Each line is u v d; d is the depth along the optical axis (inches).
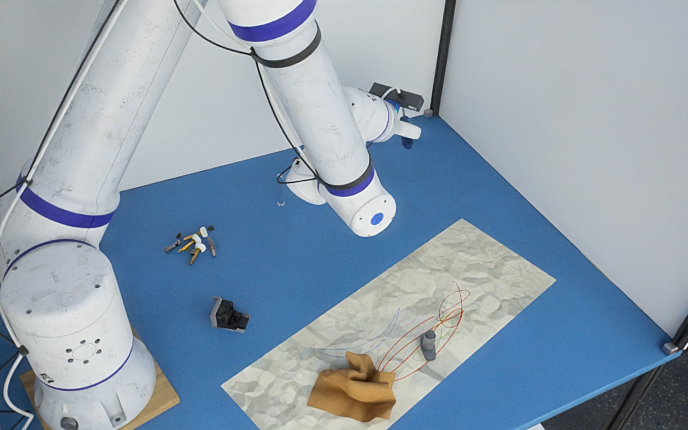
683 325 47.77
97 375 39.48
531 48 55.66
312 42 36.26
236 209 59.80
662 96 44.91
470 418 44.58
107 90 37.32
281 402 45.04
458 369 47.53
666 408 82.12
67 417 40.84
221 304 49.29
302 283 53.29
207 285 52.82
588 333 50.36
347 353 45.38
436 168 65.29
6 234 40.87
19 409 41.04
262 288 52.76
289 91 38.22
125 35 36.16
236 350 48.17
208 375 46.50
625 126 48.61
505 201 61.81
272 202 60.68
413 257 55.88
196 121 60.02
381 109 51.87
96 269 37.83
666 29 43.17
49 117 53.54
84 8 49.35
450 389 46.25
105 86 37.23
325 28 59.87
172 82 56.46
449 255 56.20
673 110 44.41
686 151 44.36
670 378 85.49
